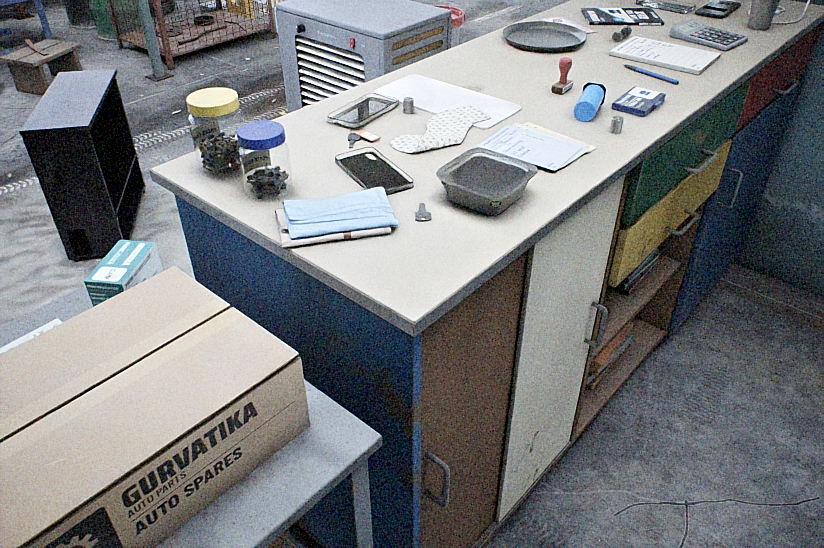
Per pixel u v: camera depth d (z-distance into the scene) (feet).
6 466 2.139
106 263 3.021
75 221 7.627
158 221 8.665
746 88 4.922
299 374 2.608
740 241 7.189
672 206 4.679
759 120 5.635
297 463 2.656
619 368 6.048
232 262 3.603
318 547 5.007
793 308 7.224
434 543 4.069
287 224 3.099
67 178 7.311
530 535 5.078
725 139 5.044
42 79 11.834
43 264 7.915
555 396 4.613
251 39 14.579
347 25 6.987
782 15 5.819
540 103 4.296
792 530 5.103
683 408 6.084
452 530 4.222
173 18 15.856
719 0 6.099
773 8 5.365
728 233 6.532
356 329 3.044
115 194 8.146
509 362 3.824
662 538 5.054
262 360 2.521
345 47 7.156
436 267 2.877
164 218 8.722
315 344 3.384
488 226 3.135
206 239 3.694
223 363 2.509
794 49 5.576
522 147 3.744
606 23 5.602
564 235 3.591
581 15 5.844
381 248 2.994
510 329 3.643
